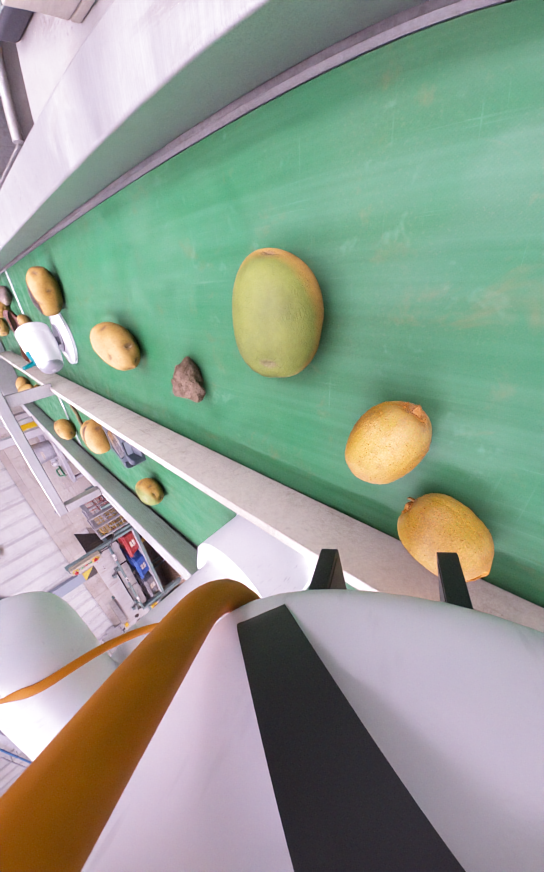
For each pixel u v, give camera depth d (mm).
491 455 155
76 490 3860
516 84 90
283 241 182
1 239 458
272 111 150
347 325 179
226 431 326
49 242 442
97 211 310
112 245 319
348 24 103
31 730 169
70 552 4046
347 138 134
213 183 197
